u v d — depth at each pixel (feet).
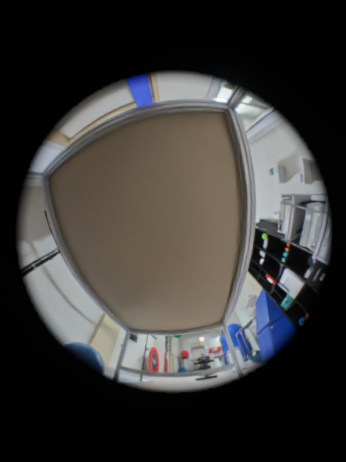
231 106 0.638
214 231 1.449
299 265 1.865
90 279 1.826
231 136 0.964
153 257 1.582
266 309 2.850
